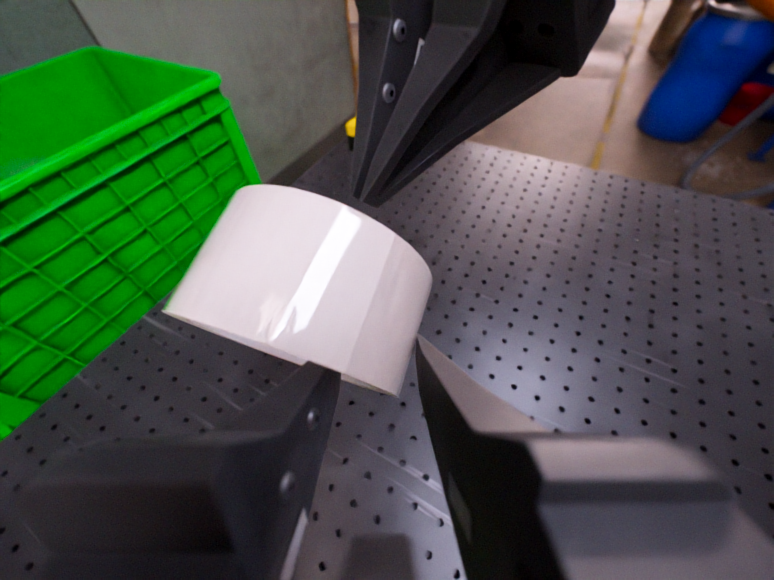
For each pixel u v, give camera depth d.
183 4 0.855
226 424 0.071
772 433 0.311
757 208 0.499
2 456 0.330
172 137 0.519
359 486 0.300
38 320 0.463
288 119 1.321
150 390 0.366
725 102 1.761
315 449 0.091
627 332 0.382
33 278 0.440
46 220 0.430
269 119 1.238
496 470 0.060
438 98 0.097
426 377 0.104
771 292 0.407
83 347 0.530
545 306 0.409
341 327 0.091
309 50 1.280
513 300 0.417
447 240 0.489
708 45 1.611
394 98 0.114
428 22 0.112
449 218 0.517
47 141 0.676
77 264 0.479
